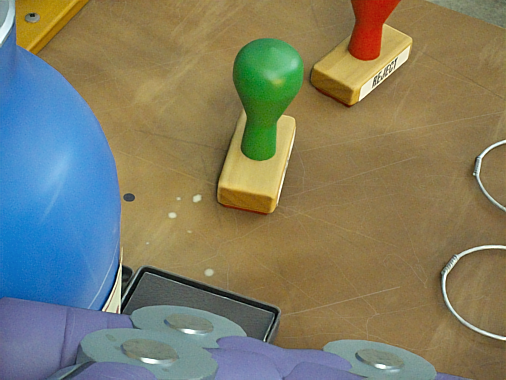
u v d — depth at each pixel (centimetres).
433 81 68.1
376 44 65.8
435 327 56.7
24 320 21.5
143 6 70.2
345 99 65.4
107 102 64.7
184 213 60.0
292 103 65.9
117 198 26.3
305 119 65.2
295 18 70.7
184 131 63.7
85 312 22.2
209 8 70.6
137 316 22.3
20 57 24.7
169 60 67.3
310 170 62.7
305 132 64.5
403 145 64.5
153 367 20.0
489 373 55.2
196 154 62.7
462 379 22.4
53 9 67.8
